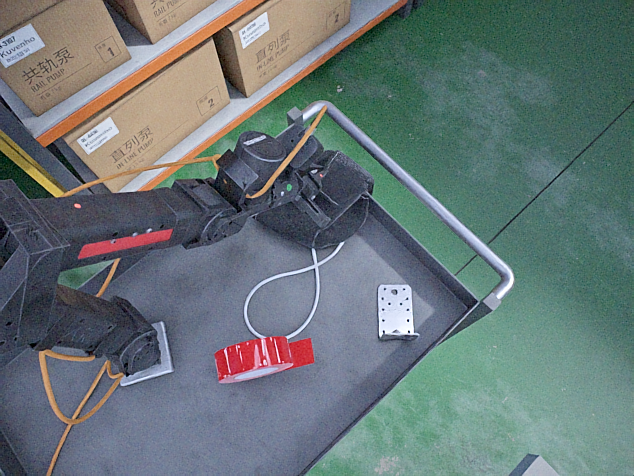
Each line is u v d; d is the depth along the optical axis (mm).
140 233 461
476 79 1899
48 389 476
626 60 1931
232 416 715
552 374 1497
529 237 1660
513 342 1534
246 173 574
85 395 727
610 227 1672
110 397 726
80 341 512
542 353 1520
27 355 749
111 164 1461
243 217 594
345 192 775
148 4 1138
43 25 999
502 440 1430
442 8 2032
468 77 1903
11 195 372
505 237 1661
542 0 2047
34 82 1084
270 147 591
